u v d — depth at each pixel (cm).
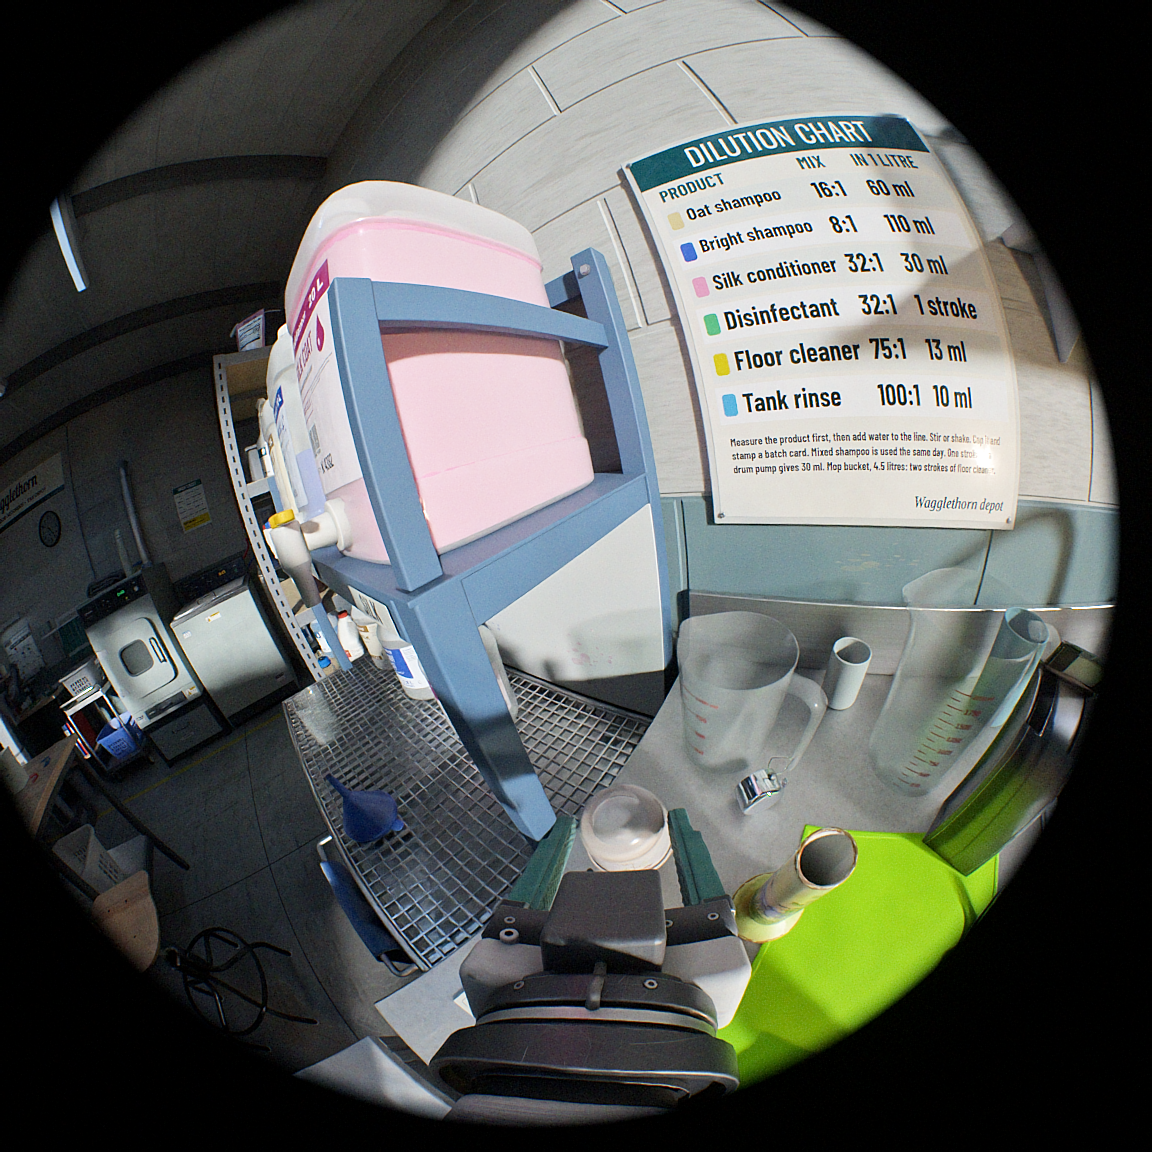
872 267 13.3
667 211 24.8
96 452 93.2
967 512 14.1
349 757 57.0
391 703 69.8
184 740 112.7
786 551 33.3
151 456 140.4
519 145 29.2
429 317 17.7
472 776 47.3
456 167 37.4
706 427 34.6
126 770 71.6
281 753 131.3
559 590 55.4
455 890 26.5
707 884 6.9
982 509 12.2
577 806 38.2
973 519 13.5
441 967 10.5
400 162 43.6
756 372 28.1
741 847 16.9
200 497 181.0
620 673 53.0
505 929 5.3
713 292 27.1
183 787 84.9
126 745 77.7
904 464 19.4
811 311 20.9
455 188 40.2
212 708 136.6
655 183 23.3
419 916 22.0
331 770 49.9
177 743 107.3
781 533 33.2
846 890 7.1
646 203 25.6
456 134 32.7
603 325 33.9
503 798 23.3
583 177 28.2
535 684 68.7
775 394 27.7
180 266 64.7
